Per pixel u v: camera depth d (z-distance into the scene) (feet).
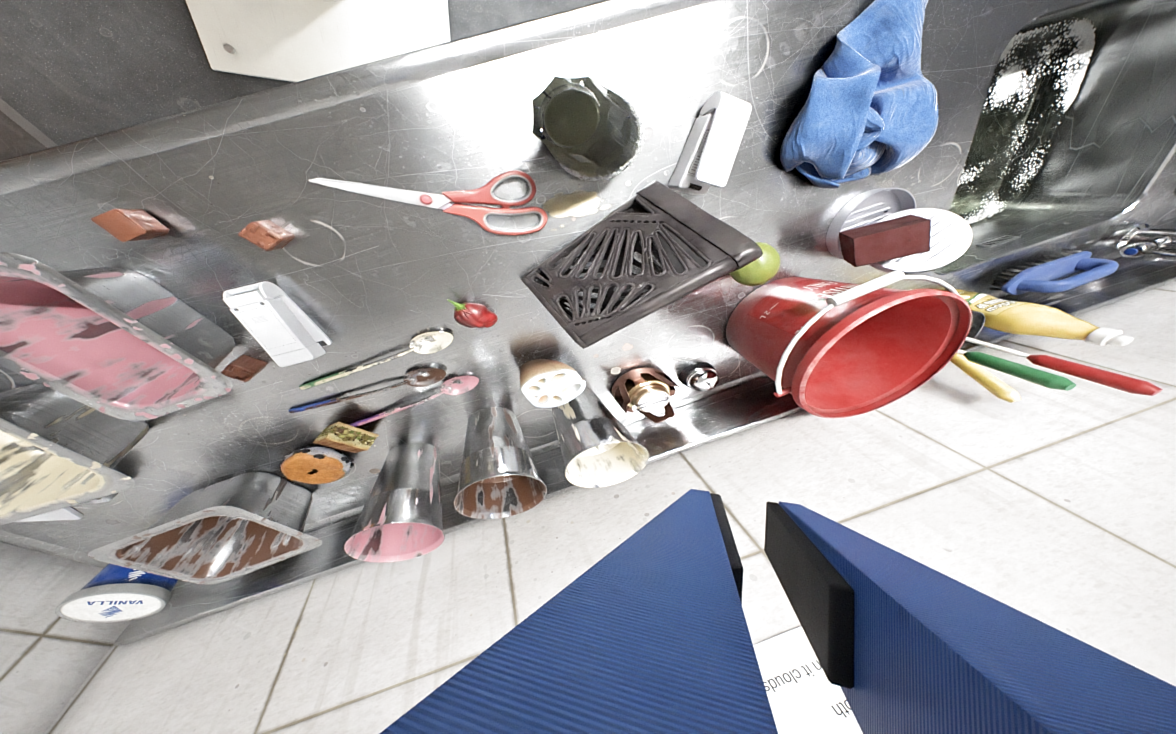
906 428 1.676
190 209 1.048
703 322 1.796
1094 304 2.007
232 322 1.262
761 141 1.328
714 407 2.062
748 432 1.896
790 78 1.224
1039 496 1.295
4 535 1.551
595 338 1.188
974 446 1.518
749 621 1.192
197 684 1.476
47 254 1.032
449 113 1.060
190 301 1.191
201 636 1.665
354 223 1.170
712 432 1.900
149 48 2.577
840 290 1.422
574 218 1.332
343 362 1.456
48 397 1.153
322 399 1.535
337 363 1.452
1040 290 2.000
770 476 1.638
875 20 1.138
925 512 1.344
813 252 1.698
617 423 1.515
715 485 1.670
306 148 1.029
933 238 1.545
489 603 1.461
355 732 1.201
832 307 1.268
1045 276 2.073
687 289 1.111
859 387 1.701
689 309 1.724
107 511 1.614
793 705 0.999
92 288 0.924
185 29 2.565
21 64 2.484
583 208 1.317
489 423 1.640
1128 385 1.310
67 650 1.620
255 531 1.782
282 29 2.650
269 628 1.613
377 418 1.619
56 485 1.236
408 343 1.475
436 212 1.209
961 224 1.518
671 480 1.756
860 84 1.131
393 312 1.381
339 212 1.142
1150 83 1.828
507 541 1.692
